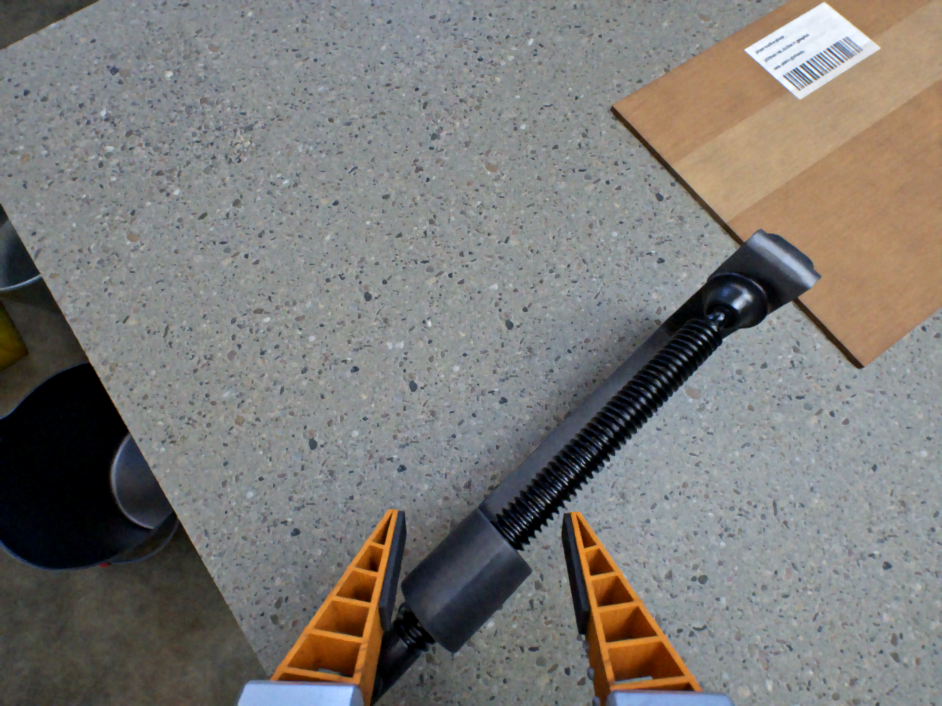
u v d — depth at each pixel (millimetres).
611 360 258
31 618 893
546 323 265
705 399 251
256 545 232
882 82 307
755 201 282
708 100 304
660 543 231
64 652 876
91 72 320
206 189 292
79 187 293
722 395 252
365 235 282
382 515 236
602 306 267
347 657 114
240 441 247
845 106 302
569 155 297
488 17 332
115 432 963
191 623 889
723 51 316
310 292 271
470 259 277
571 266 275
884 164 289
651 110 302
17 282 983
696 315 201
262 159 298
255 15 334
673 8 333
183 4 338
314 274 275
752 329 263
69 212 288
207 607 896
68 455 884
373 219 285
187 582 909
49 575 915
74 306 270
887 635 219
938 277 267
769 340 261
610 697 98
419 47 324
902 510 234
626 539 232
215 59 323
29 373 1034
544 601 224
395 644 131
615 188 290
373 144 301
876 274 267
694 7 333
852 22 322
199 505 238
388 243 280
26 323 1068
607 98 310
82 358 1043
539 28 328
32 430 820
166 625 888
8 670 868
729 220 278
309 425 249
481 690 213
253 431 248
